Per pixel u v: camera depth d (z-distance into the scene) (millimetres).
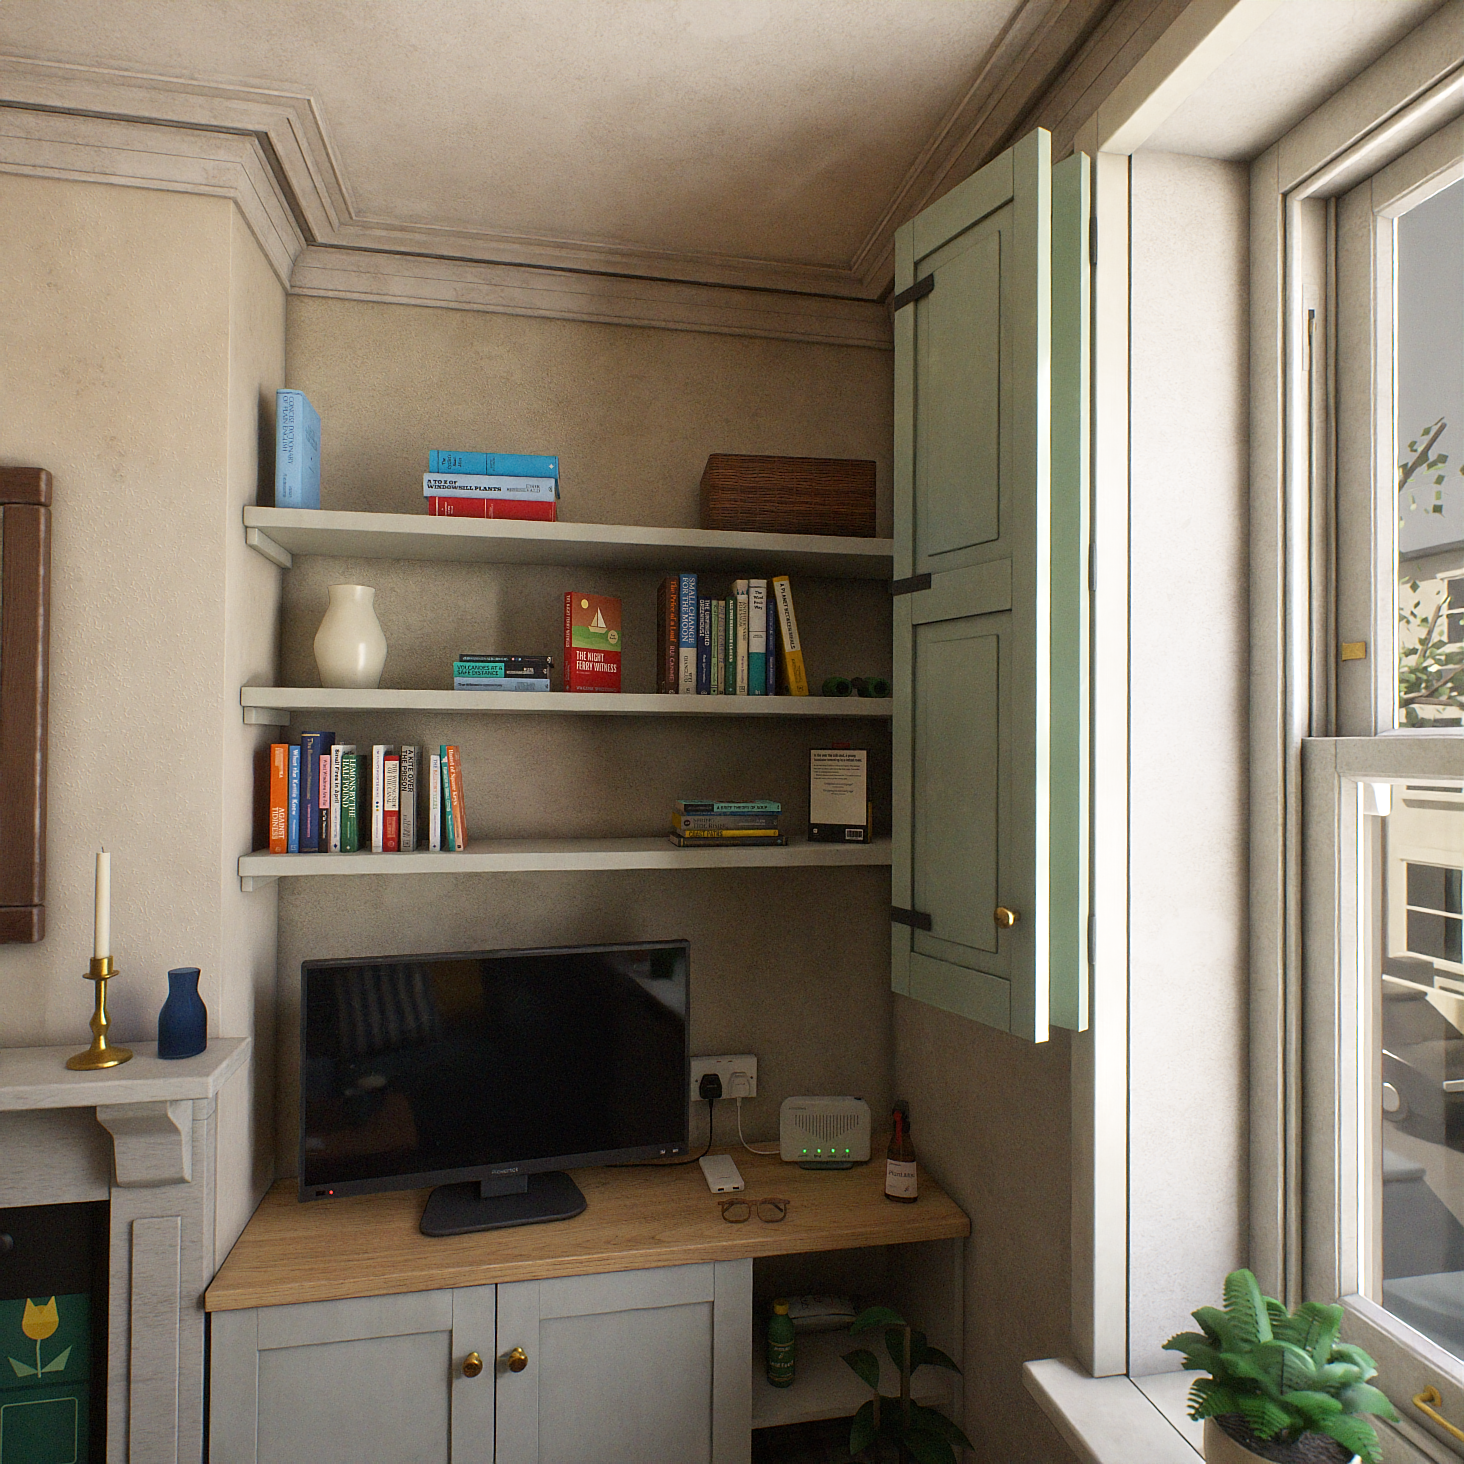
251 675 1745
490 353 2032
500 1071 1798
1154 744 1322
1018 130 1554
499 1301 1627
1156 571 1325
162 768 1580
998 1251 1678
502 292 2023
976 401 1349
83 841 1556
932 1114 1964
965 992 1349
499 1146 1796
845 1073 2166
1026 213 1268
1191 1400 1013
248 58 1418
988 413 1329
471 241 1905
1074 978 1292
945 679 1398
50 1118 1506
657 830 2089
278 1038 1935
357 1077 1724
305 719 1952
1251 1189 1337
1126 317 1325
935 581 1415
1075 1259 1344
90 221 1568
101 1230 1540
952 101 1501
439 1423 1614
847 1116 2005
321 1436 1578
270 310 1843
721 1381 1700
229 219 1609
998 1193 1680
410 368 2000
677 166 1676
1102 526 1314
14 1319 1523
